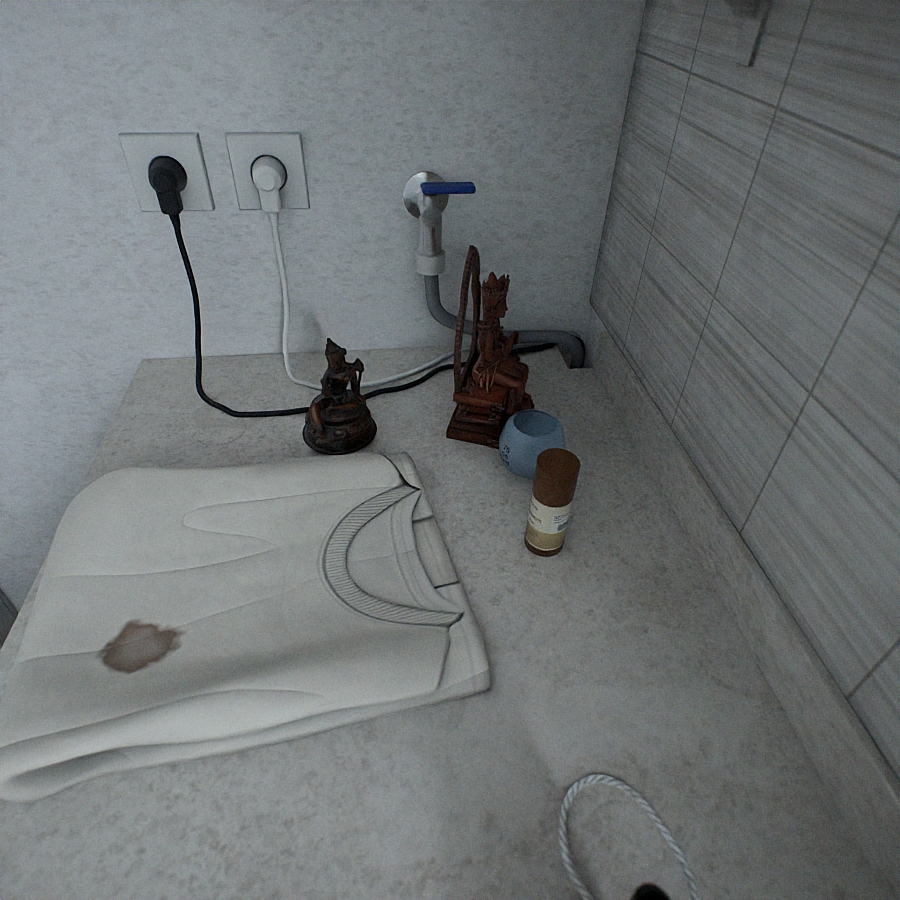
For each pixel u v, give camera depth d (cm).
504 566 56.8
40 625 46.0
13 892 36.8
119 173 67.6
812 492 43.2
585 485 65.6
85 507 54.3
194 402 75.2
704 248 55.1
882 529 37.3
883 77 35.1
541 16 63.1
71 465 92.6
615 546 59.1
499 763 43.3
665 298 63.1
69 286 75.0
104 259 73.4
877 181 36.0
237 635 48.0
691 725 45.7
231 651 46.7
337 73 64.1
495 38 63.9
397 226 75.4
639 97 66.0
